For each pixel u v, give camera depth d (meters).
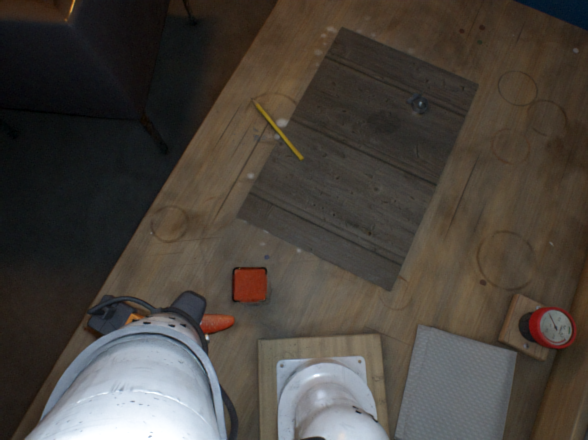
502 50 0.709
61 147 1.584
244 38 1.720
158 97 1.644
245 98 0.679
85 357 0.189
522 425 0.554
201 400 0.166
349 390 0.473
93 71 1.026
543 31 0.721
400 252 0.613
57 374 0.565
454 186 0.643
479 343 0.570
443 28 0.720
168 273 0.603
